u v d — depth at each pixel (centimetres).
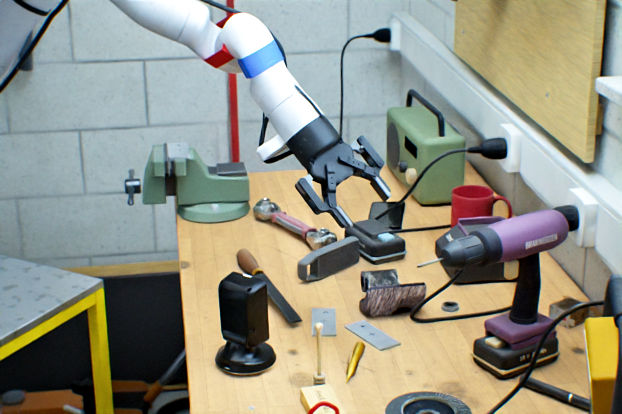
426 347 177.9
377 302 186.2
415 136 236.0
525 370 169.4
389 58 334.6
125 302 337.9
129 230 342.1
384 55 334.0
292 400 163.1
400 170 242.8
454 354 175.6
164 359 341.7
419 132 236.6
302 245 218.4
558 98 194.2
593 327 140.4
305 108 171.1
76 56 322.2
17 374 336.9
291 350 177.6
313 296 196.4
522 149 212.7
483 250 159.6
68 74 323.6
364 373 170.3
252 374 170.5
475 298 194.7
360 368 171.8
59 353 337.6
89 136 330.6
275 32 327.4
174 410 333.6
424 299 183.5
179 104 330.9
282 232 224.9
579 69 183.8
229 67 175.2
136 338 339.8
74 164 332.9
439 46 279.8
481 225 210.6
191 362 174.3
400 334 182.3
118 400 321.7
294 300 194.9
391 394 164.3
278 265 209.4
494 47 229.4
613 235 171.7
